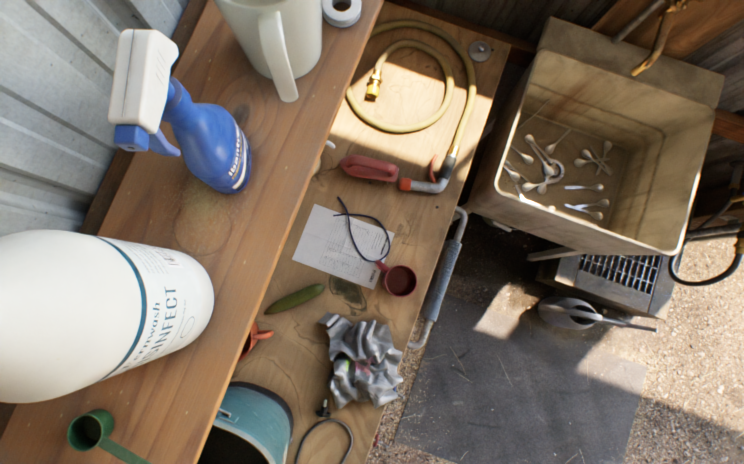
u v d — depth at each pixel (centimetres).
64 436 42.8
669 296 170.6
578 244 129.0
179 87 29.4
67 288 23.8
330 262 102.6
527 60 138.1
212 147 36.4
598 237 112.3
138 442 42.9
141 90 24.9
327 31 49.9
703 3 95.1
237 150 41.0
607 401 182.4
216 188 43.6
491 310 187.0
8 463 42.3
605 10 112.6
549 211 105.8
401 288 101.8
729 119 131.8
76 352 24.0
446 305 186.9
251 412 78.3
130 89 24.9
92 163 46.6
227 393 85.9
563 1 114.7
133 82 25.0
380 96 109.1
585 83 119.0
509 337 185.5
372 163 97.9
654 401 182.7
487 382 182.5
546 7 118.8
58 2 35.4
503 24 132.3
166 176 47.0
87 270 25.1
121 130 24.7
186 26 51.6
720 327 188.5
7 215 38.2
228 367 44.2
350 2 49.7
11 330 21.2
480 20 133.8
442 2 132.8
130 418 43.2
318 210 104.4
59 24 36.3
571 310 160.6
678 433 181.4
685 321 188.5
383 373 95.7
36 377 23.1
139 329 28.7
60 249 25.0
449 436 179.0
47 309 22.6
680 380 184.5
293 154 47.6
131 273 28.7
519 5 121.6
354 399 95.7
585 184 139.2
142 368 44.0
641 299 170.1
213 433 91.2
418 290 102.2
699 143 111.3
